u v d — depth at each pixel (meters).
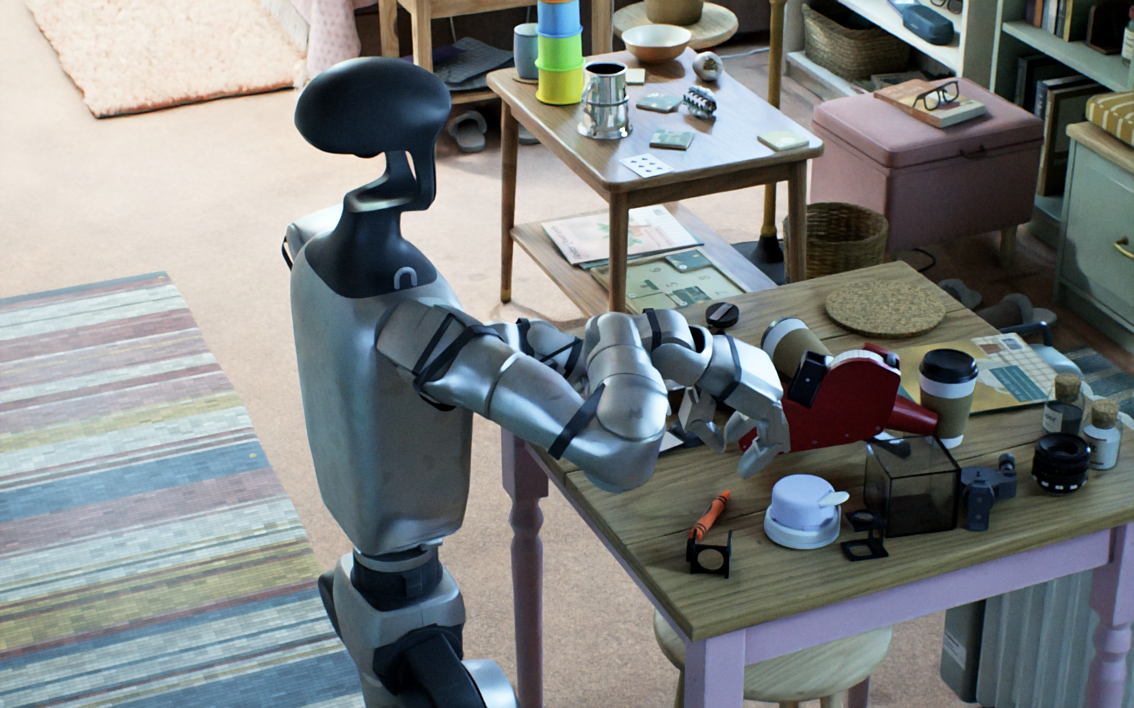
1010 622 2.810
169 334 4.211
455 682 1.998
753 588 2.053
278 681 3.158
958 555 2.107
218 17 5.920
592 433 1.721
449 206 4.792
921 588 2.175
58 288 4.420
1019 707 2.822
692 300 3.910
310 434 2.015
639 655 3.215
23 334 4.218
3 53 5.788
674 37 4.194
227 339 4.197
